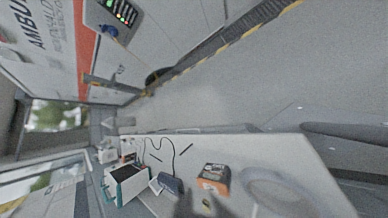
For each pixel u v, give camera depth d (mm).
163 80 1658
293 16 643
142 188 470
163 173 435
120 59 1194
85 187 641
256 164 223
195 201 335
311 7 593
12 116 3470
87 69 1301
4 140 3152
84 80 1032
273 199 198
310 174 171
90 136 2832
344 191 377
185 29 913
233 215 100
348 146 492
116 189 395
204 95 1091
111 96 2415
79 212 437
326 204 159
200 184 216
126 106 2982
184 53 1229
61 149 2877
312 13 589
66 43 904
